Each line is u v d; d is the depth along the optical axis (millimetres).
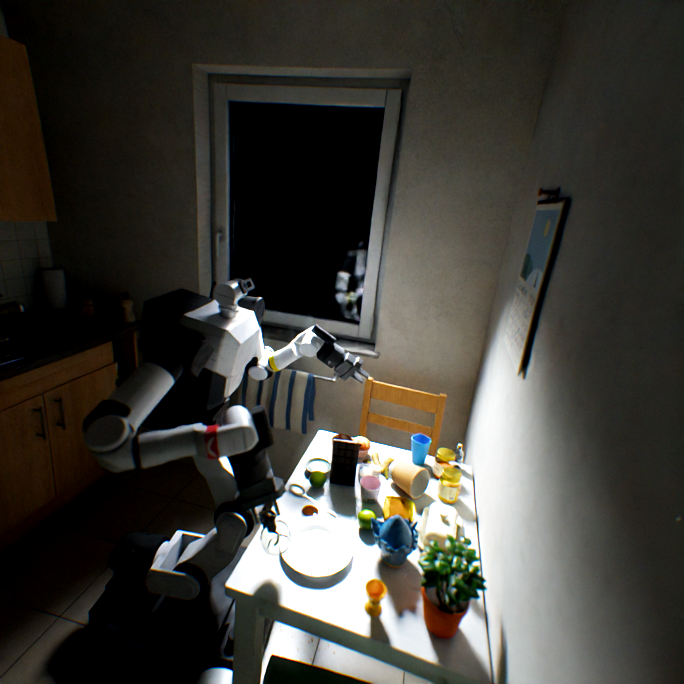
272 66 1786
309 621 961
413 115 1691
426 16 1590
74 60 2026
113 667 1514
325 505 1291
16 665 1519
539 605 681
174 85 1926
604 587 489
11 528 1929
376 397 1960
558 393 739
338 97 1839
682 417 396
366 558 1118
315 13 1687
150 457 840
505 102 1597
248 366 1572
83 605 1706
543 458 763
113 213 2214
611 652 463
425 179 1746
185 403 1265
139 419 903
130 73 1968
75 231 2313
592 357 618
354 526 1220
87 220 2271
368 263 2013
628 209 595
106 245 2285
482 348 1885
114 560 1543
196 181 2032
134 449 835
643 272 516
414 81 1657
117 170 2133
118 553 1547
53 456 1976
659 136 554
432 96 1655
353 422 2182
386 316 1965
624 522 464
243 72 1914
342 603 992
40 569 1844
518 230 1490
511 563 867
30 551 1924
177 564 1519
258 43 1776
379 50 1661
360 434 2029
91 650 1561
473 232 1754
